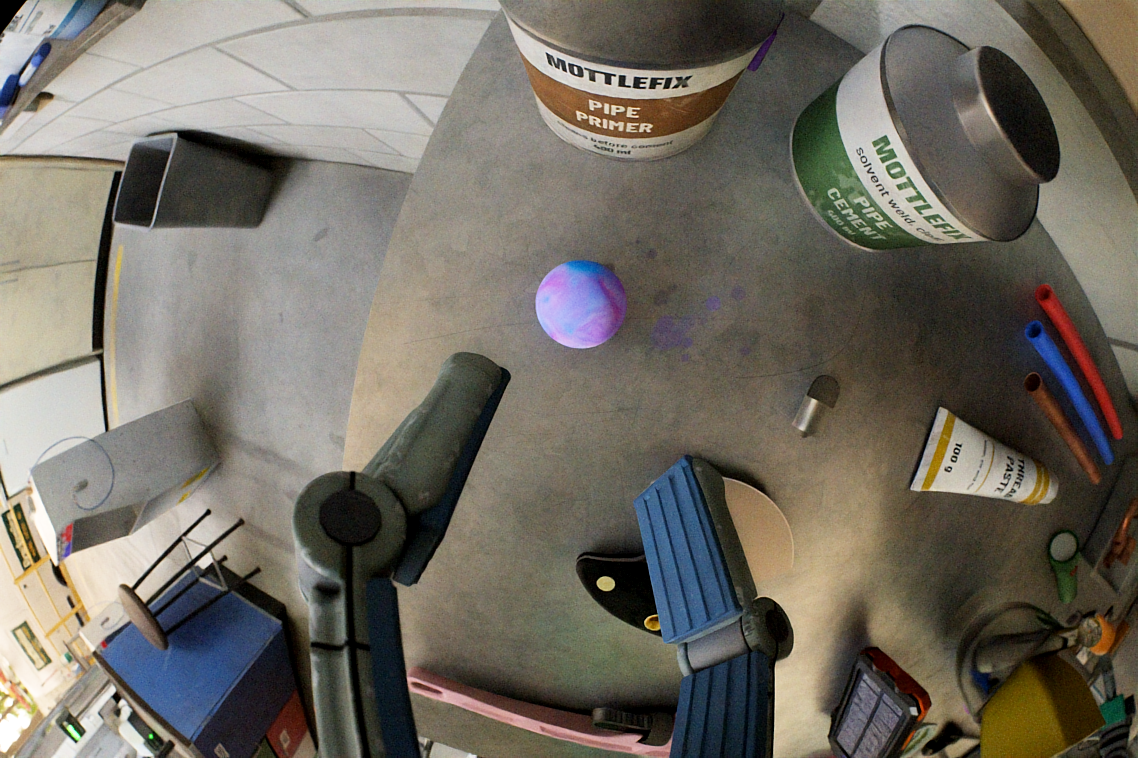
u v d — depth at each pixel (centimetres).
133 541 153.7
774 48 11.9
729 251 16.0
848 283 16.0
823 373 17.5
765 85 12.8
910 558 21.1
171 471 98.4
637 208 15.6
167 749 64.2
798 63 12.1
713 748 5.6
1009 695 14.5
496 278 16.9
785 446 18.9
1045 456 18.0
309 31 18.8
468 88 13.6
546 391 18.5
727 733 5.7
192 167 54.5
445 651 25.0
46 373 71.2
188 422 112.2
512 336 17.7
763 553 19.7
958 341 16.2
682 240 16.0
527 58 8.8
